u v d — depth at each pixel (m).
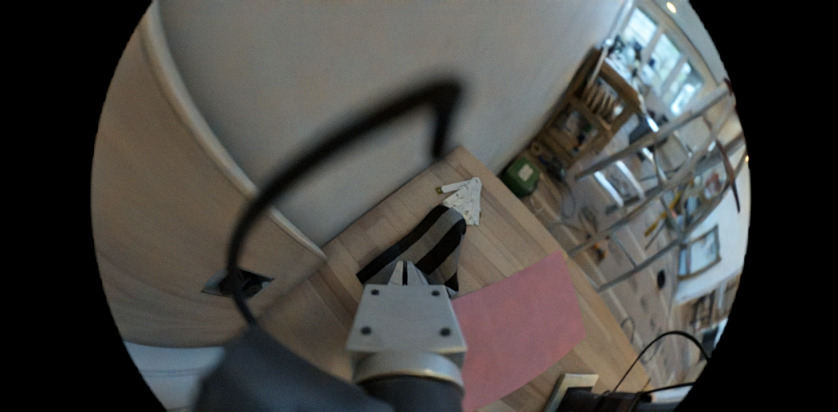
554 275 0.348
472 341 0.287
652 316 1.117
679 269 1.436
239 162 0.118
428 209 0.377
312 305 0.282
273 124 0.124
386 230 0.352
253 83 0.089
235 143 0.106
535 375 0.259
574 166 1.767
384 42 0.139
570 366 0.264
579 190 1.646
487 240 0.365
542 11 0.232
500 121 0.562
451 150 0.448
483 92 0.339
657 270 1.386
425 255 0.331
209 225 0.096
